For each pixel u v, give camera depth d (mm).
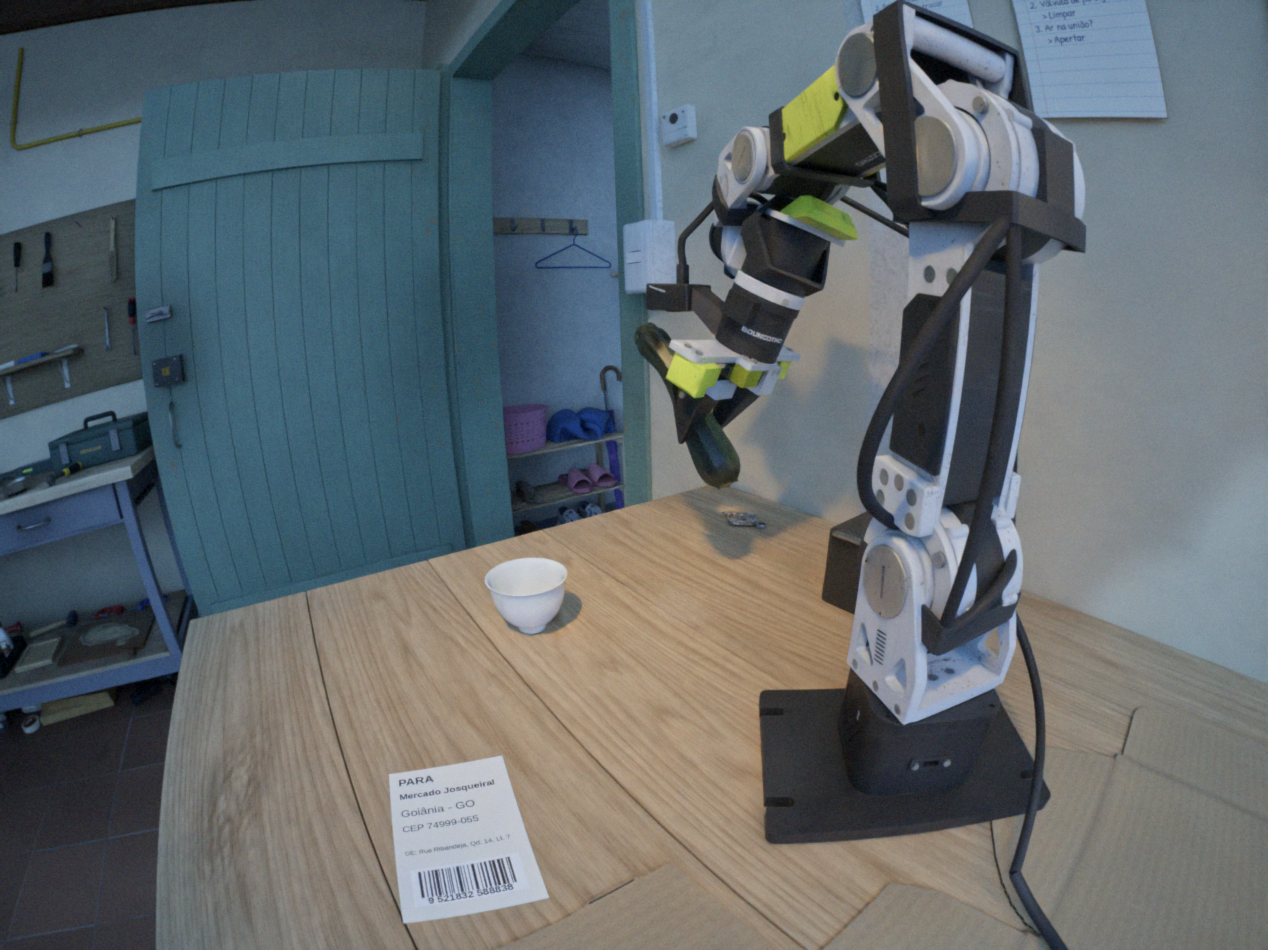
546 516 2729
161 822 207
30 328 1093
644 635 453
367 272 1510
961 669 251
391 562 1783
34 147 877
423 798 275
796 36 510
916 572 226
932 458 216
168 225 1073
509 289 2322
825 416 662
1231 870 112
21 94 750
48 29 707
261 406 1418
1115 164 280
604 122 2328
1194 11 149
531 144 2165
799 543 615
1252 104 148
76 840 711
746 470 802
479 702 369
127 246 1284
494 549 630
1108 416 361
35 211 976
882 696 249
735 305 388
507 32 1190
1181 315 274
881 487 249
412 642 442
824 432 669
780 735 310
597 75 2220
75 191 1067
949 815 223
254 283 1304
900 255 515
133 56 999
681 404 441
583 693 381
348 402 1588
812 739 303
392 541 1785
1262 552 233
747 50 579
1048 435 422
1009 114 133
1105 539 381
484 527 2001
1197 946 90
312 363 1486
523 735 337
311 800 260
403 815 260
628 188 854
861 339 590
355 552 1713
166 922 145
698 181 736
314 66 1493
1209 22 144
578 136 2278
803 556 582
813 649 416
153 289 1104
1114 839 171
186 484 1313
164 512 1578
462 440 1873
